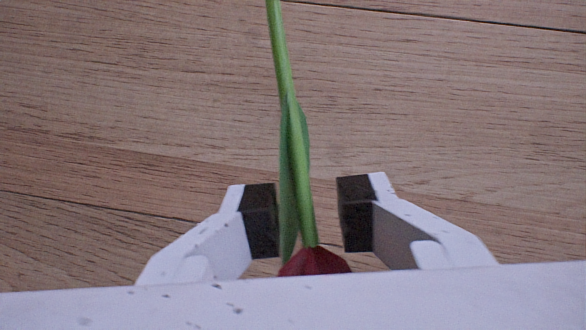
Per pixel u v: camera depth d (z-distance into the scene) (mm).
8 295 54
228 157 224
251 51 218
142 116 227
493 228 211
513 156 207
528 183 207
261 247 87
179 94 224
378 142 214
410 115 211
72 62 230
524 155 207
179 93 224
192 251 69
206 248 72
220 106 222
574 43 200
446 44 207
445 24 206
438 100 209
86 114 231
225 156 224
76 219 236
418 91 210
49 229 238
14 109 235
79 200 235
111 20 225
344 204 79
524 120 205
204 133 224
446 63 208
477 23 205
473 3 204
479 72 206
